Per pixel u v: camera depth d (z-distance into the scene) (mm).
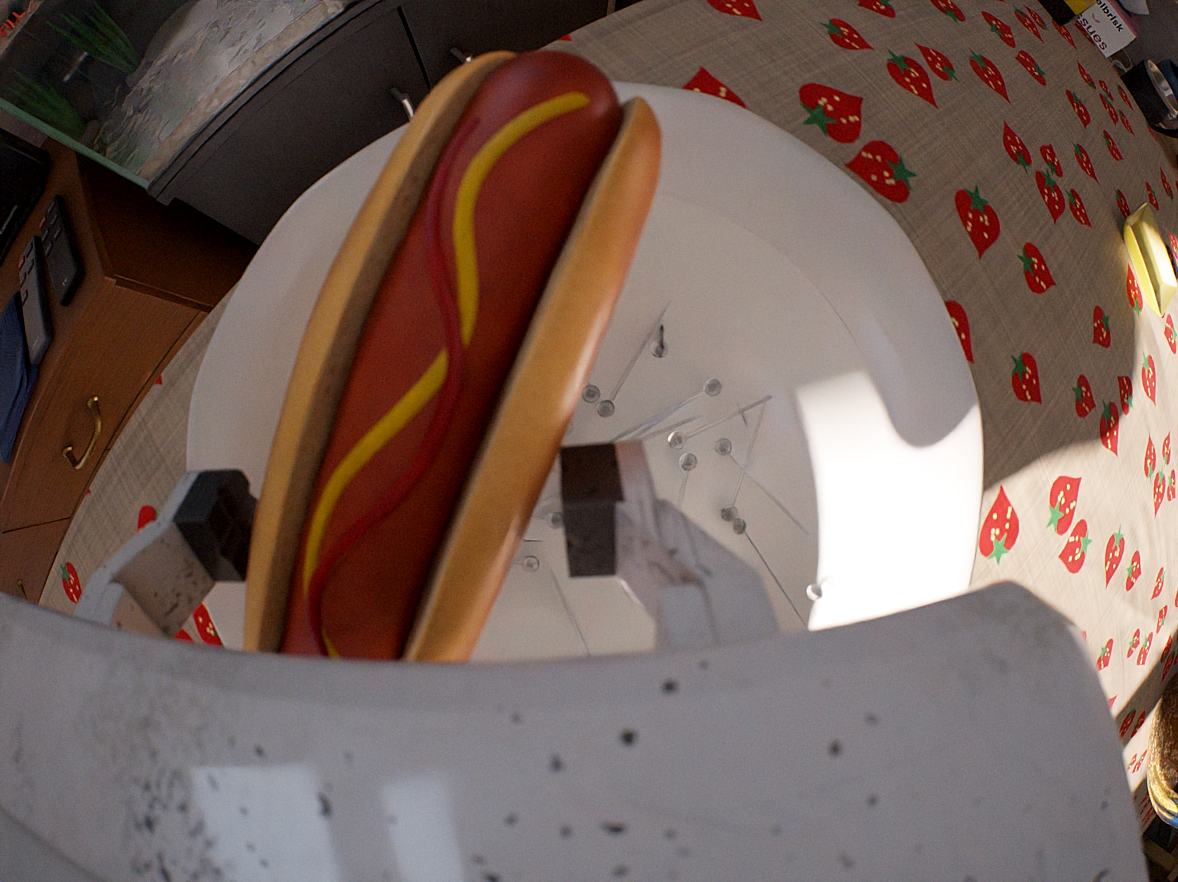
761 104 220
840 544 178
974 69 226
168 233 527
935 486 147
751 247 159
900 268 138
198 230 642
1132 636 253
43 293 309
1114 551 245
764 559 200
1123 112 239
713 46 217
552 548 204
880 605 156
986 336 230
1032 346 233
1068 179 233
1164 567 254
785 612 187
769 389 194
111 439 521
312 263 133
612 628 205
